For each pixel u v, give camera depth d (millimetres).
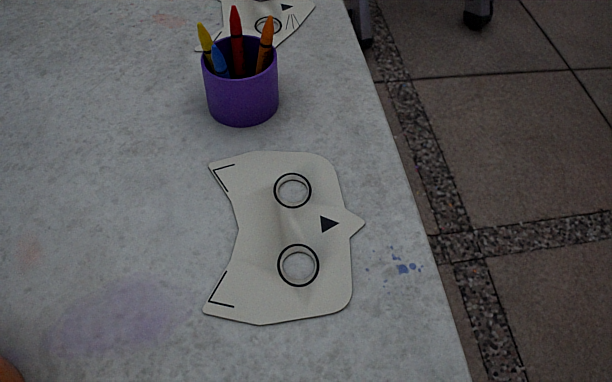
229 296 403
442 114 1332
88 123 526
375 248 431
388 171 482
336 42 605
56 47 611
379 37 1540
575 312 982
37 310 396
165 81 565
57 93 557
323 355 375
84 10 661
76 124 526
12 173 486
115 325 389
